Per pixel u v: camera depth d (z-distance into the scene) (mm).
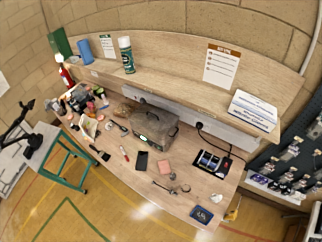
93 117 1047
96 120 1000
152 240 1059
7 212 830
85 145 902
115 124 1013
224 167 681
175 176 699
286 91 402
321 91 264
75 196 1362
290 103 418
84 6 638
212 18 406
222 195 646
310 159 460
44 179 1465
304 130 421
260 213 1101
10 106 1155
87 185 1479
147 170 778
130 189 1466
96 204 1322
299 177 591
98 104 1189
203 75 626
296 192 609
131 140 920
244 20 338
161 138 706
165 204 642
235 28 386
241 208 1202
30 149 792
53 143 912
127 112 1014
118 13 600
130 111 1029
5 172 1112
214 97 596
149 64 776
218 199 626
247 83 511
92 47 952
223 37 446
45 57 1417
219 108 550
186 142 891
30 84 1382
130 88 1031
